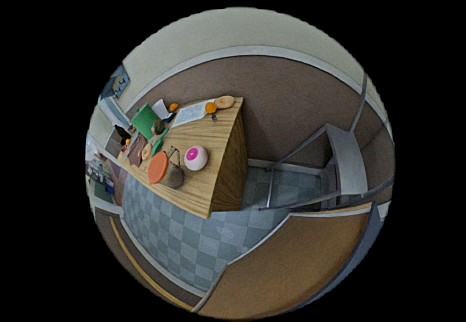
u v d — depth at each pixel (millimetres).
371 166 237
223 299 123
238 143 539
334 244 126
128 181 1299
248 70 285
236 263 561
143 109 274
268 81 315
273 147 749
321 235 224
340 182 208
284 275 168
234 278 320
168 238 821
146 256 533
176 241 810
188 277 548
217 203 346
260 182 1030
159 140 337
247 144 791
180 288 313
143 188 1166
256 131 636
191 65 253
